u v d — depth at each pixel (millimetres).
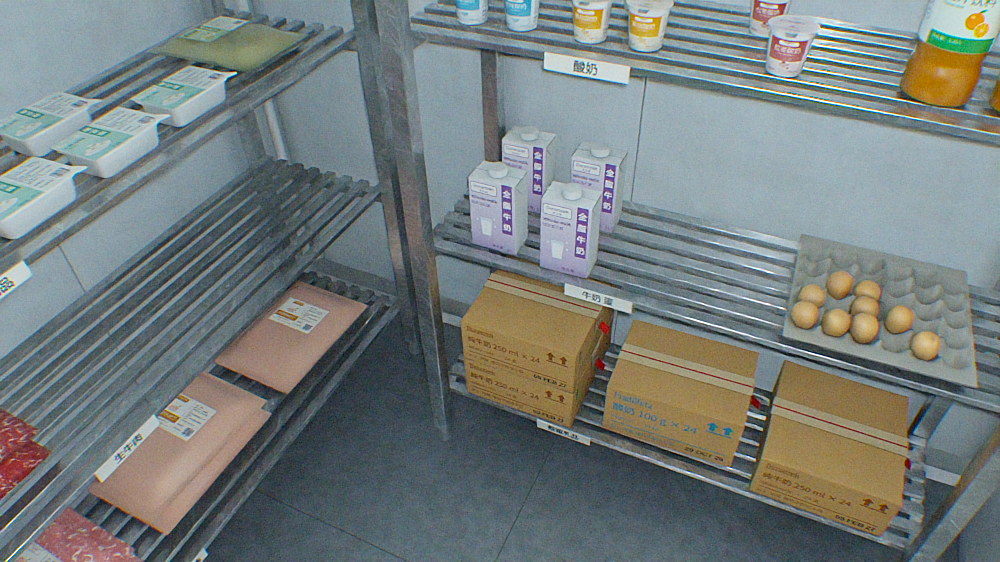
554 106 1508
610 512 1621
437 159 1750
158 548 1575
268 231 1540
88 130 1036
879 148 1261
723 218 1499
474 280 1975
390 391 1910
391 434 1803
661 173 1497
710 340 1573
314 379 1712
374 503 1654
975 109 867
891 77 937
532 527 1598
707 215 1512
